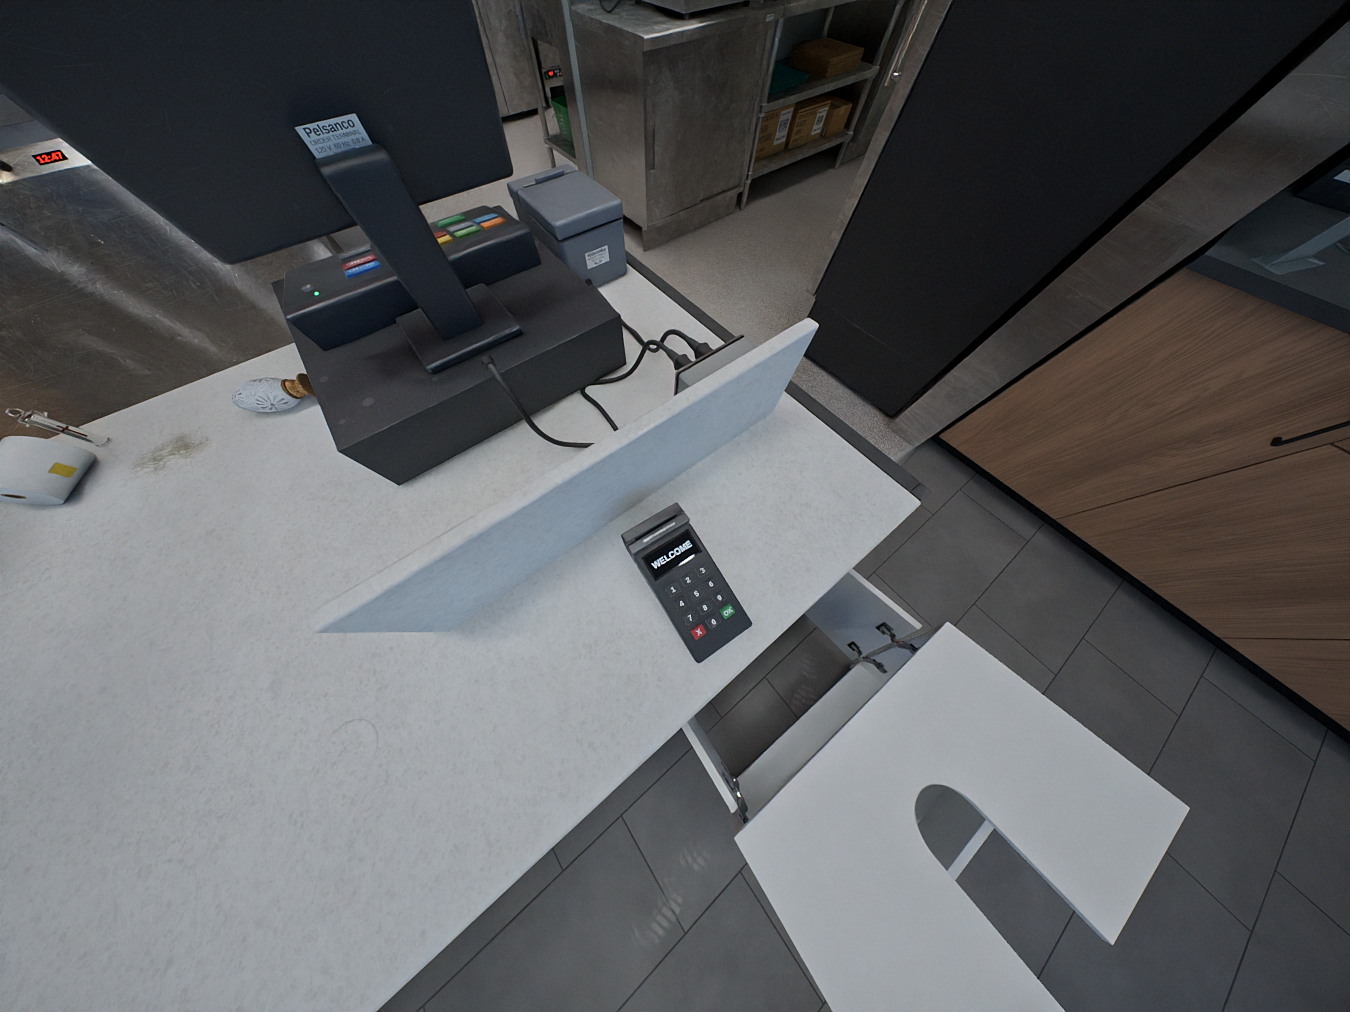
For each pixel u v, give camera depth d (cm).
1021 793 50.0
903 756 54.5
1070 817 47.8
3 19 18.4
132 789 32.9
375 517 45.6
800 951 44.3
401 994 81.5
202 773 33.5
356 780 33.2
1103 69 70.5
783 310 193.1
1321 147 57.8
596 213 56.3
